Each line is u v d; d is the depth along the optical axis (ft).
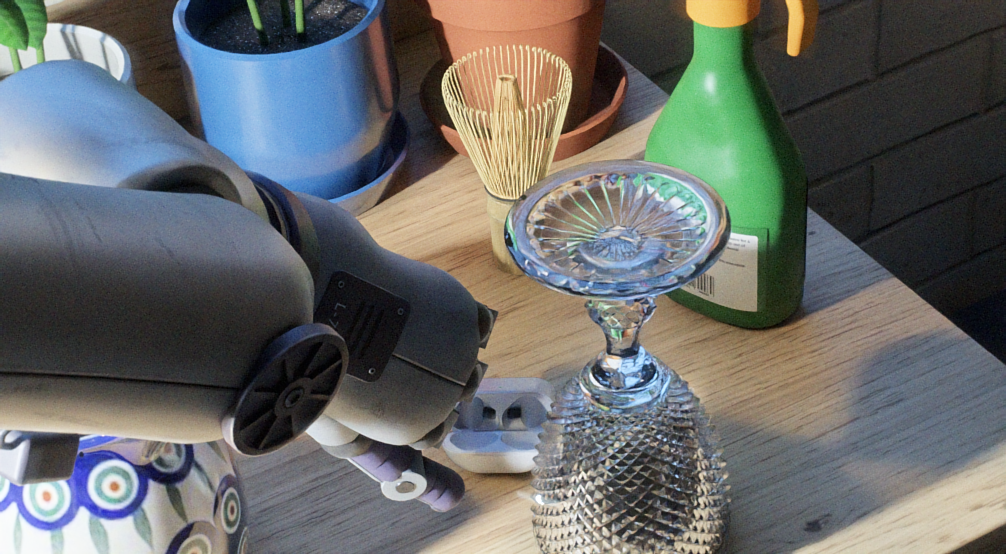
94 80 1.916
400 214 3.395
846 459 2.825
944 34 4.779
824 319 3.079
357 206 3.372
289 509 2.835
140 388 1.639
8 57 3.310
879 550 2.678
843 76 4.674
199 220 1.724
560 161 3.485
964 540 2.681
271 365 1.743
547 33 3.320
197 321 1.666
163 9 3.552
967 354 2.985
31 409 1.560
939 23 4.748
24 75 1.899
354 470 2.890
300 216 2.163
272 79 3.168
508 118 3.126
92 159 1.827
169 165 1.837
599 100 3.604
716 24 2.786
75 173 1.820
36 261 1.502
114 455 2.408
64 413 1.599
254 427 1.796
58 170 1.824
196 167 1.859
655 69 4.350
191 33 3.356
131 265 1.602
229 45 3.327
